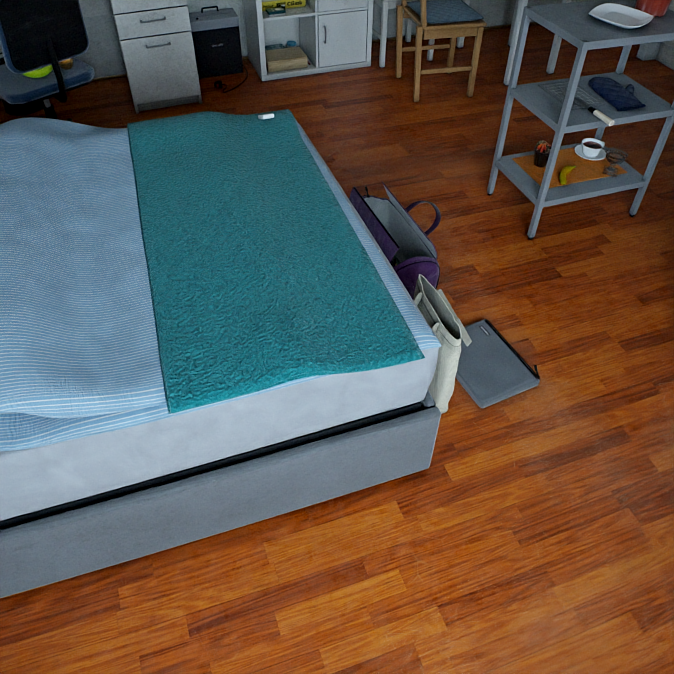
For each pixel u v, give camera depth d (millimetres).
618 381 2162
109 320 1428
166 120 2083
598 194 2676
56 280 1464
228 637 1558
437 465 1922
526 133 3422
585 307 2429
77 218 1693
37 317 1333
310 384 1431
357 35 3872
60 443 1285
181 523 1613
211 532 1700
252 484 1595
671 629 1567
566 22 2234
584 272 2579
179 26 3287
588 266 2607
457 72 3994
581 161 2830
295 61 3897
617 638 1554
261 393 1357
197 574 1673
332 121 3497
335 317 1473
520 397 2111
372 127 3450
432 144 3320
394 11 4243
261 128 2127
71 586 1643
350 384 1482
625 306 2435
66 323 1377
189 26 3305
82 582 1652
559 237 2748
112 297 1485
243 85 3832
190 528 1647
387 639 1558
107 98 3712
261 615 1598
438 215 2387
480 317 2385
